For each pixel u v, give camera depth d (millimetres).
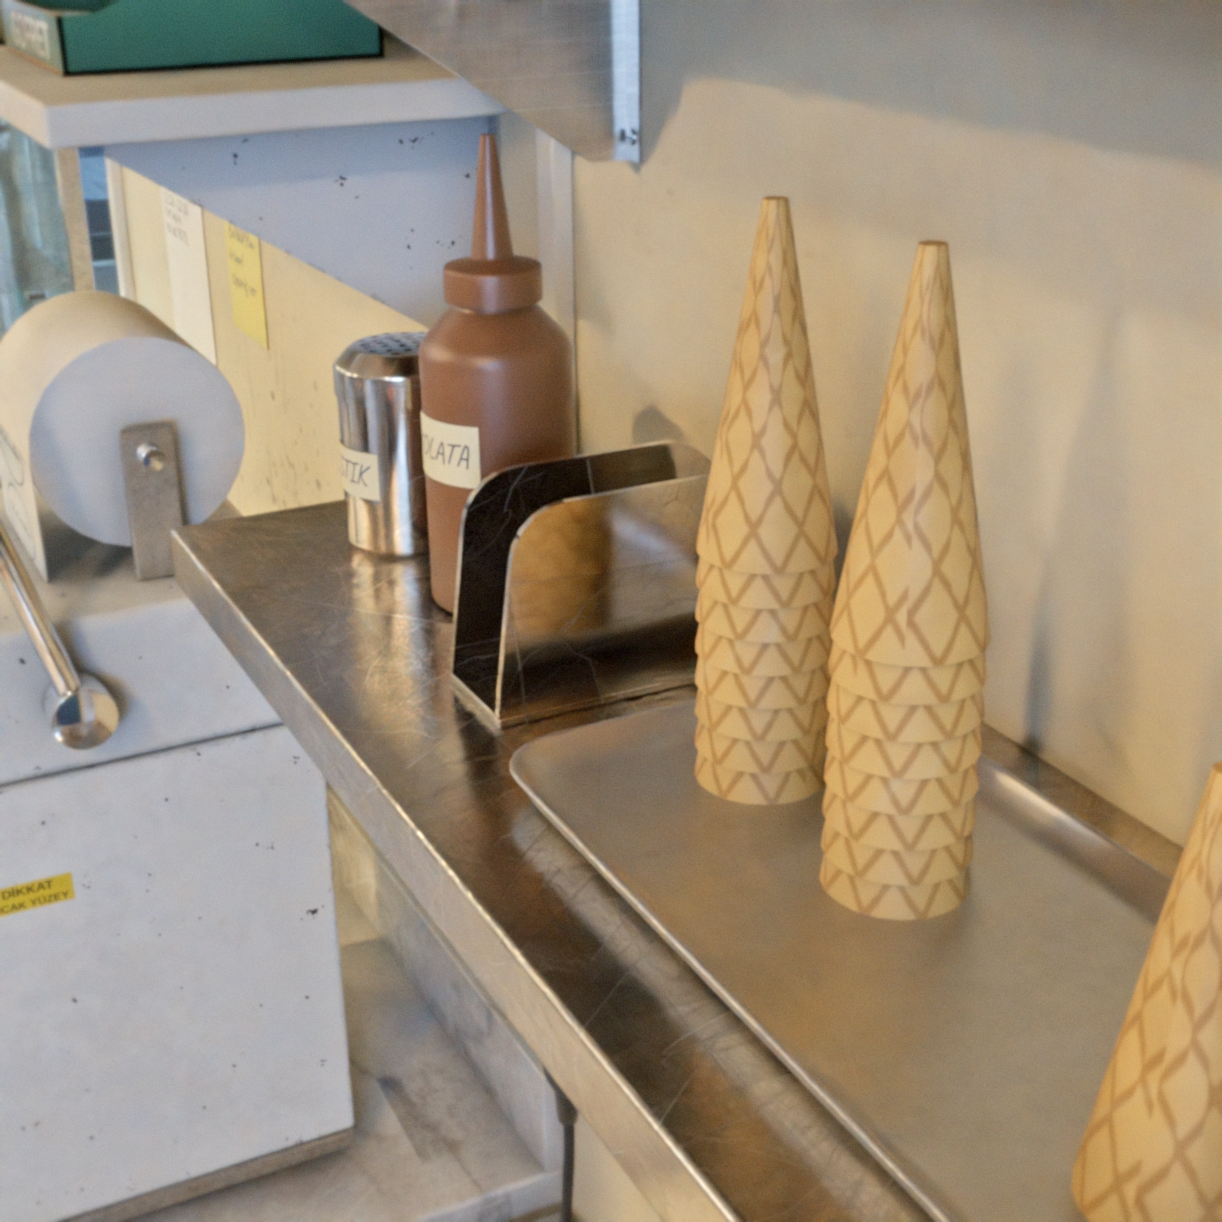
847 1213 424
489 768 634
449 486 737
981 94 601
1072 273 577
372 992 1360
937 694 505
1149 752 587
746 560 567
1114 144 549
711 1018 496
